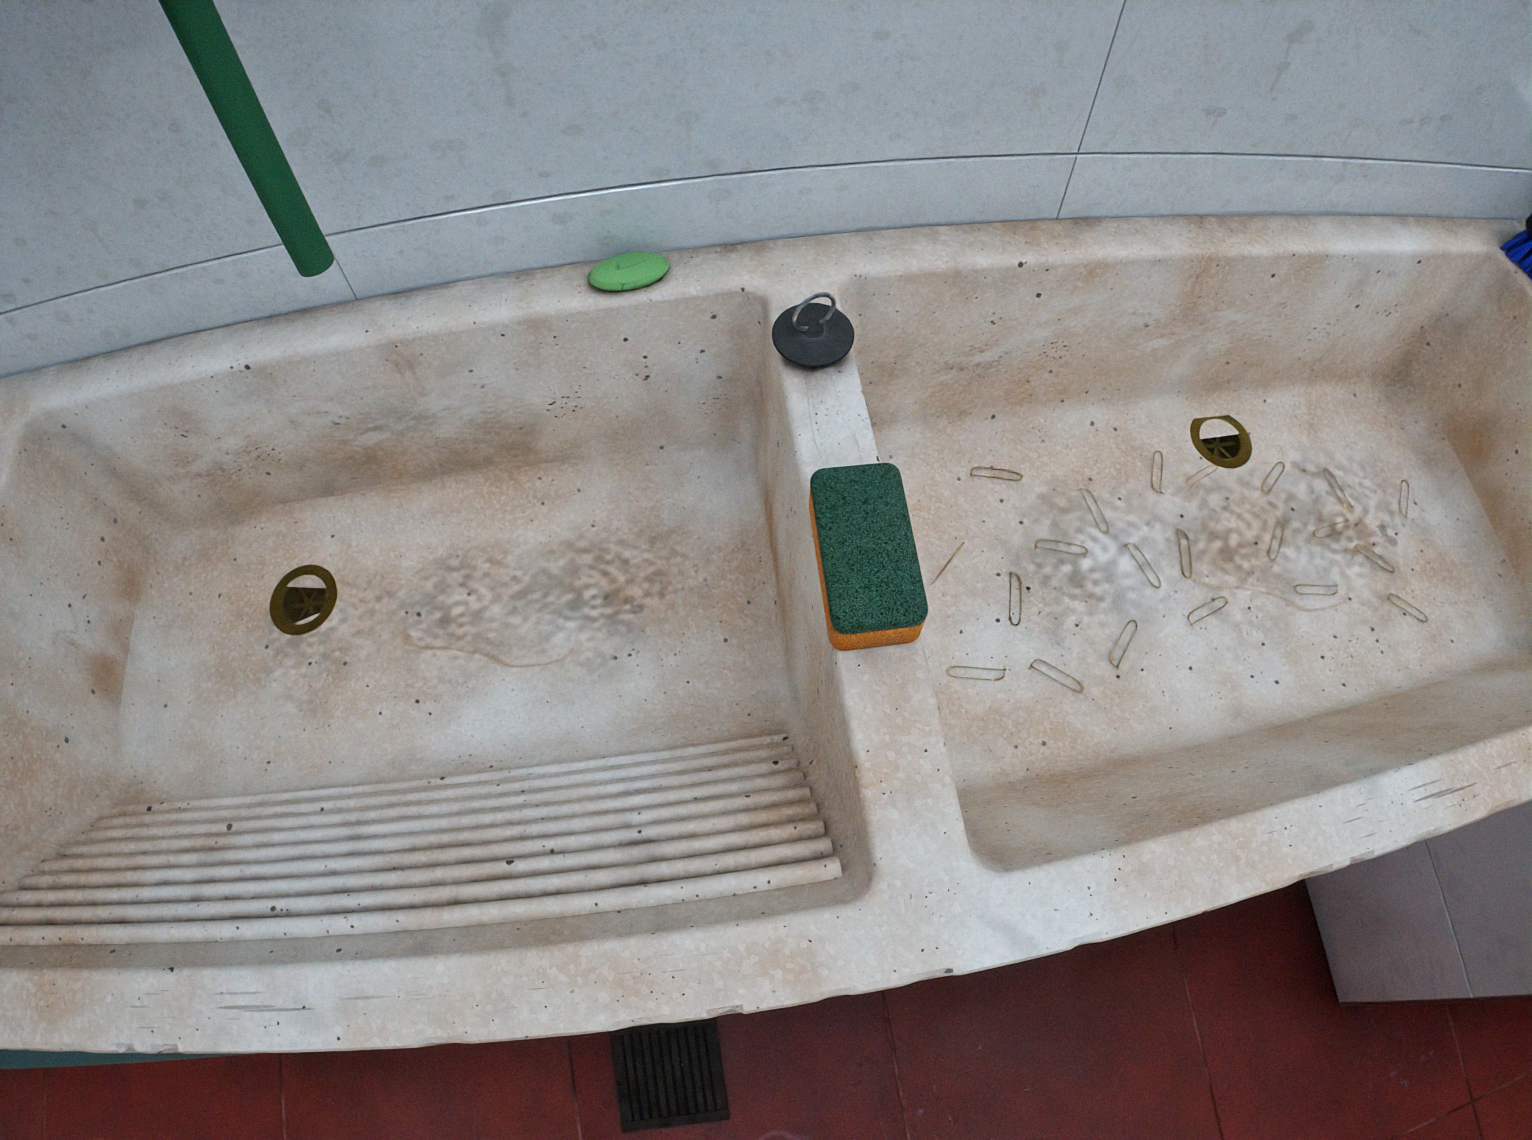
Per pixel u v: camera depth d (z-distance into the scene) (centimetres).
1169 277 63.3
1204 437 76.1
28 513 51.7
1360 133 57.2
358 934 40.2
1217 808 44.7
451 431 64.6
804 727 58.3
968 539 70.5
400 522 69.7
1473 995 85.6
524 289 57.5
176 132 42.1
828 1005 114.2
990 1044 111.9
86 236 46.2
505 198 52.6
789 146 53.3
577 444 68.7
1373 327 71.9
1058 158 57.2
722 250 59.5
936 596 68.1
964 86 50.9
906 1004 114.4
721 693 64.0
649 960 38.6
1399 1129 103.9
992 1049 111.5
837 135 53.1
